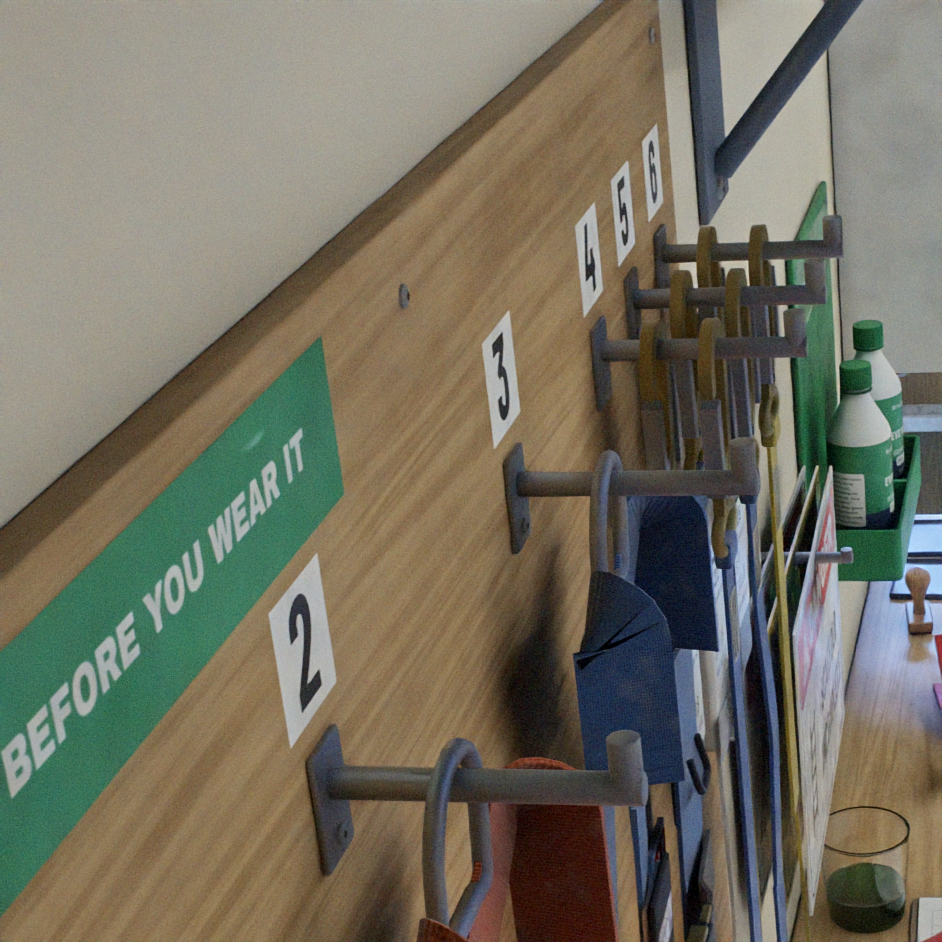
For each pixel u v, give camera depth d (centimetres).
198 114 70.7
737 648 125.2
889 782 233.0
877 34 236.7
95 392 63.4
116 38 64.8
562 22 119.5
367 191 87.2
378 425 82.5
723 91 171.8
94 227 63.3
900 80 238.2
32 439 59.6
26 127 59.3
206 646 66.3
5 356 58.1
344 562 78.7
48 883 56.4
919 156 241.1
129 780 61.1
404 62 92.0
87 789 58.5
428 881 73.4
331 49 83.1
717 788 156.8
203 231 71.1
